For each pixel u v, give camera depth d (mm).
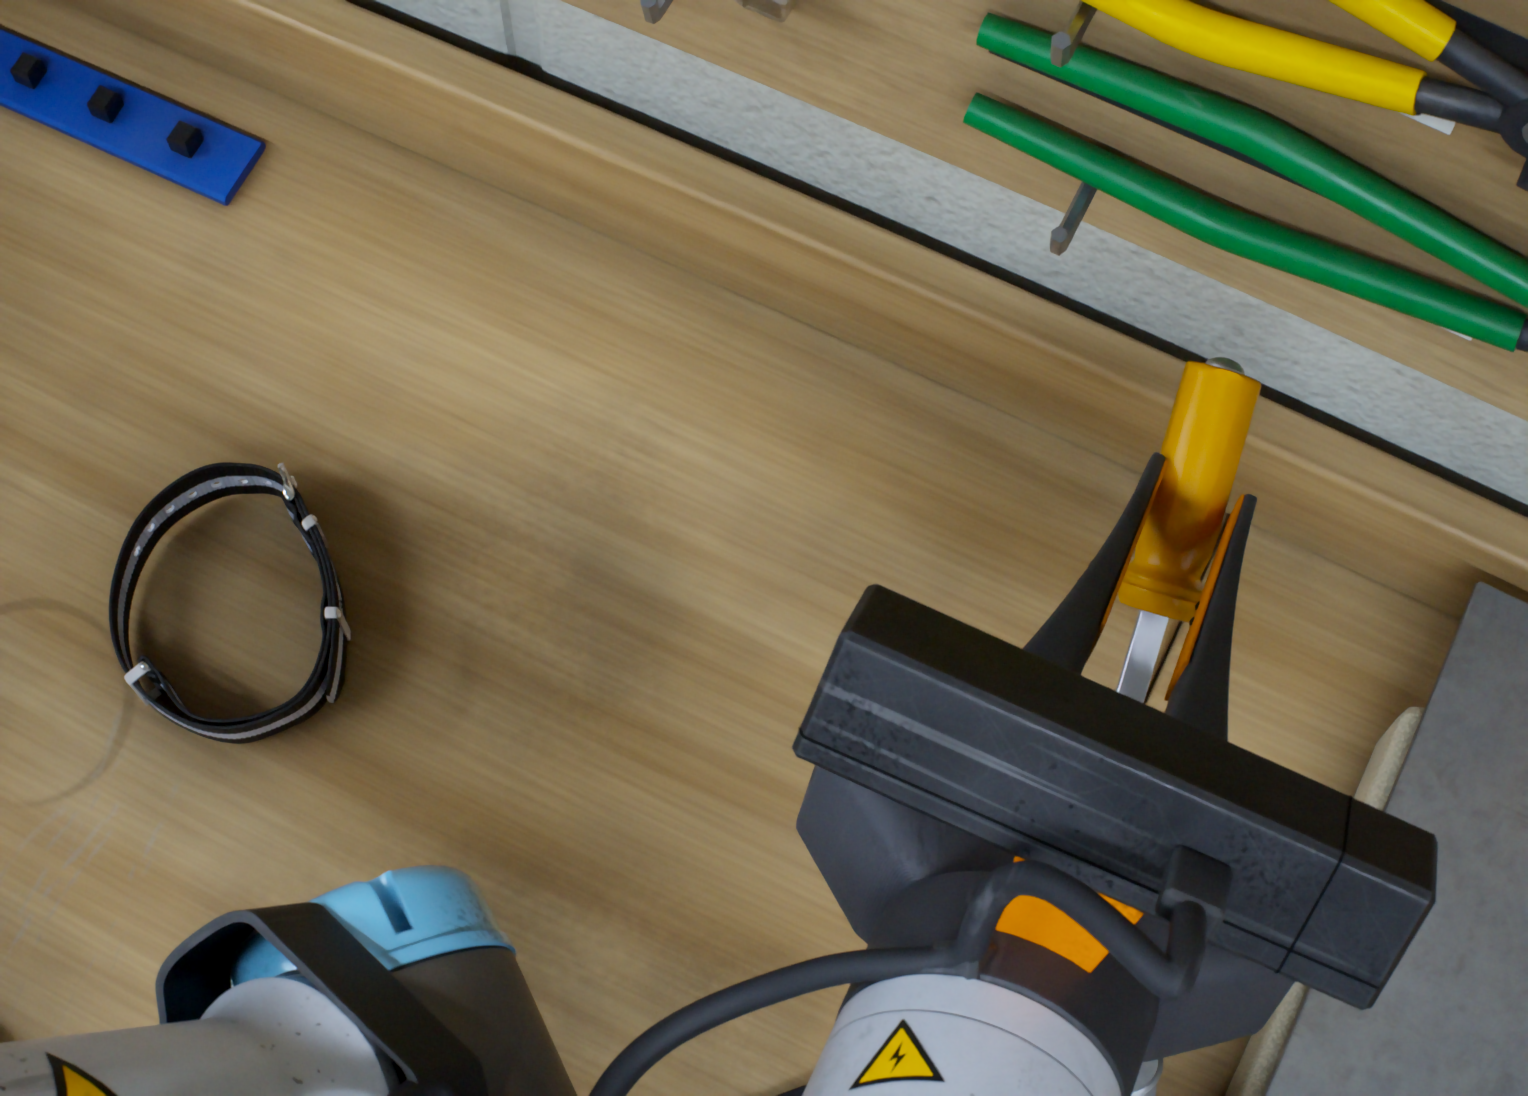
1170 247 712
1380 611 808
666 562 812
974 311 781
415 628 803
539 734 790
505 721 791
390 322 844
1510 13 546
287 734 789
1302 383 779
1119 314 797
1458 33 543
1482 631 743
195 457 824
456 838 777
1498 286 621
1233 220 663
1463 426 754
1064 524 818
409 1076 468
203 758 785
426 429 829
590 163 809
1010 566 813
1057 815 457
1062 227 661
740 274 832
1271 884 451
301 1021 475
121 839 775
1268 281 703
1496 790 724
